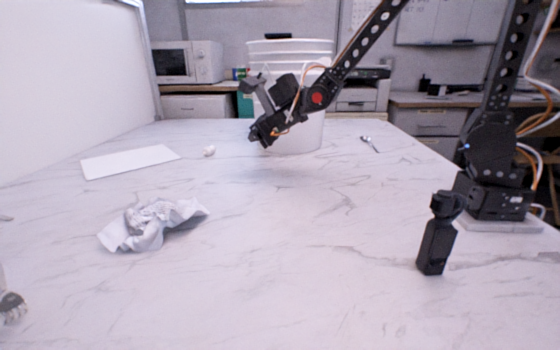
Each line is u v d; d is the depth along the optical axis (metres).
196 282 0.383
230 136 1.136
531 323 0.316
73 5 0.918
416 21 1.869
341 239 0.470
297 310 0.338
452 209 0.345
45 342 0.304
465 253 0.432
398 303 0.345
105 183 0.707
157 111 1.477
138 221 0.482
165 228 0.510
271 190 0.654
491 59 1.949
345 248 0.448
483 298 0.350
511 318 0.323
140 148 0.978
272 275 0.394
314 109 0.576
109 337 0.308
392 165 0.796
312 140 0.903
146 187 0.680
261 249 0.449
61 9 0.871
